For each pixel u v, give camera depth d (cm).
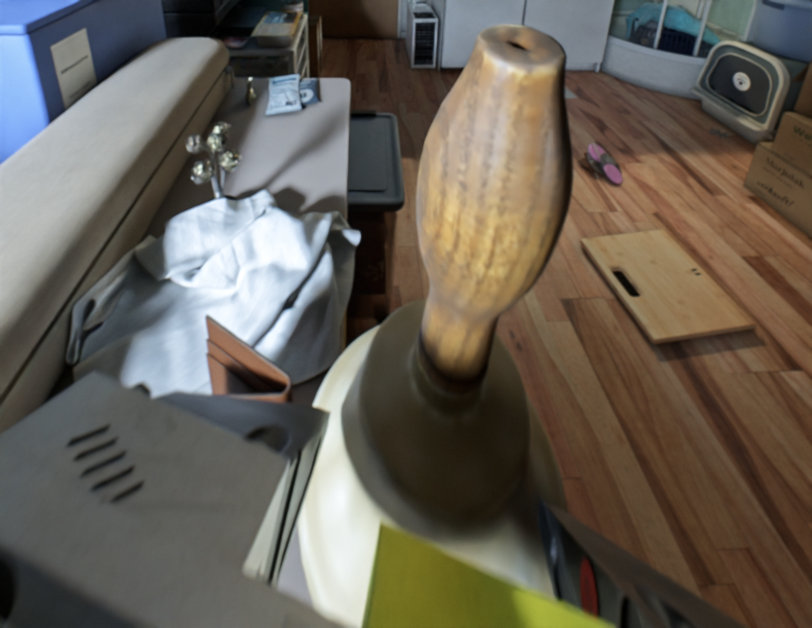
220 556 5.3
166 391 31.1
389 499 9.3
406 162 167.7
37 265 31.5
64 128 47.9
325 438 12.5
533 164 5.7
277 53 126.3
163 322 36.1
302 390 32.1
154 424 7.0
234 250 39.7
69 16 55.6
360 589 10.0
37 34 49.9
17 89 50.1
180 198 51.2
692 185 157.0
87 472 5.9
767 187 148.2
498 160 5.7
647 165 167.8
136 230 43.0
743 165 168.5
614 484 78.8
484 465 9.1
